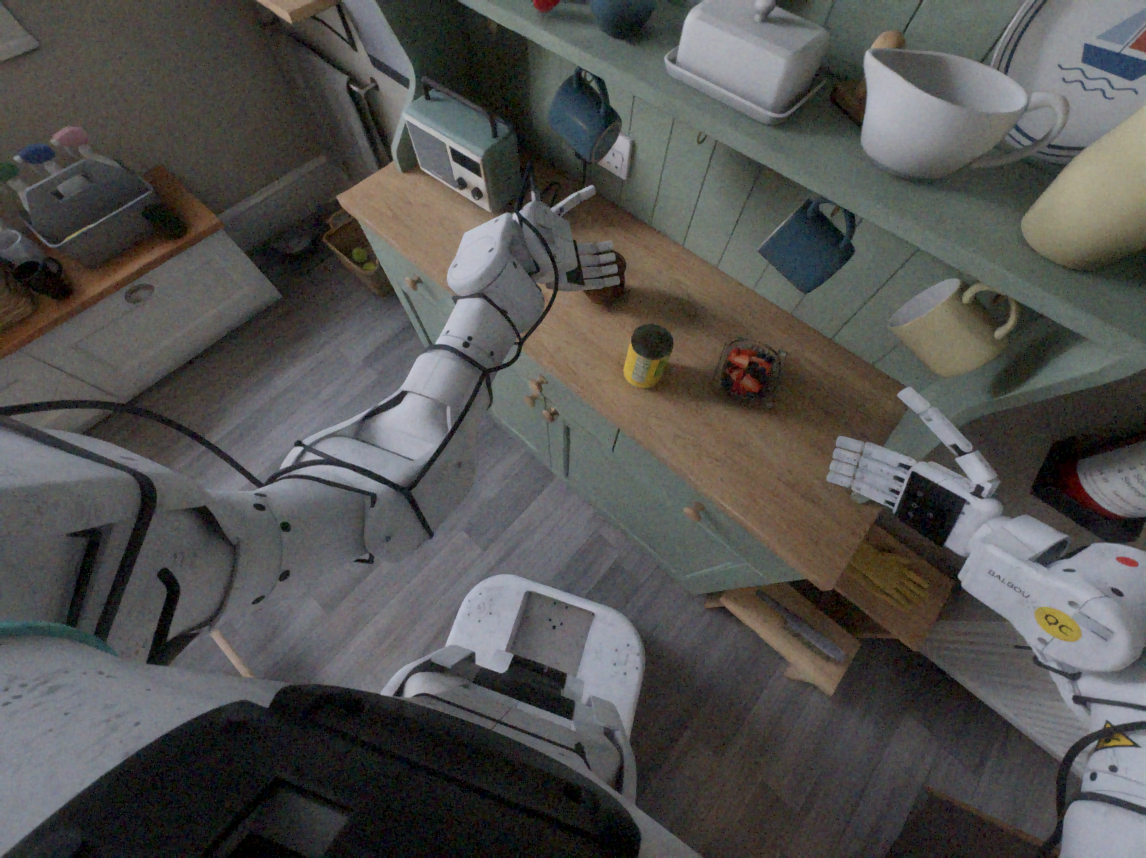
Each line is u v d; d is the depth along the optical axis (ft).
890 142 1.452
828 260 1.814
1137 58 1.345
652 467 2.897
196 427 5.718
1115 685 1.183
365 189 3.384
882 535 3.760
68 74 4.569
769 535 2.356
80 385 5.188
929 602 3.549
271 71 5.796
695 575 4.059
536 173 3.468
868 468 1.791
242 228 6.661
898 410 2.659
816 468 2.509
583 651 4.067
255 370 6.064
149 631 0.719
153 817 0.245
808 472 2.499
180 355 5.835
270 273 6.747
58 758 0.271
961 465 1.466
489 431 5.724
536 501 5.359
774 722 4.467
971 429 2.748
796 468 2.508
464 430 1.441
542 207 1.714
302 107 5.762
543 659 4.044
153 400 5.870
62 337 4.775
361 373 6.056
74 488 0.534
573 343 2.835
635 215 3.275
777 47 1.523
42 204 4.459
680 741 4.398
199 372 6.045
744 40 1.553
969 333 1.642
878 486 1.785
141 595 0.689
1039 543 1.302
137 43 4.787
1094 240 1.286
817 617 4.165
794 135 1.648
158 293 5.208
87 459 0.629
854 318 2.640
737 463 2.517
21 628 0.366
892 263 2.277
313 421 5.764
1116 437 2.233
